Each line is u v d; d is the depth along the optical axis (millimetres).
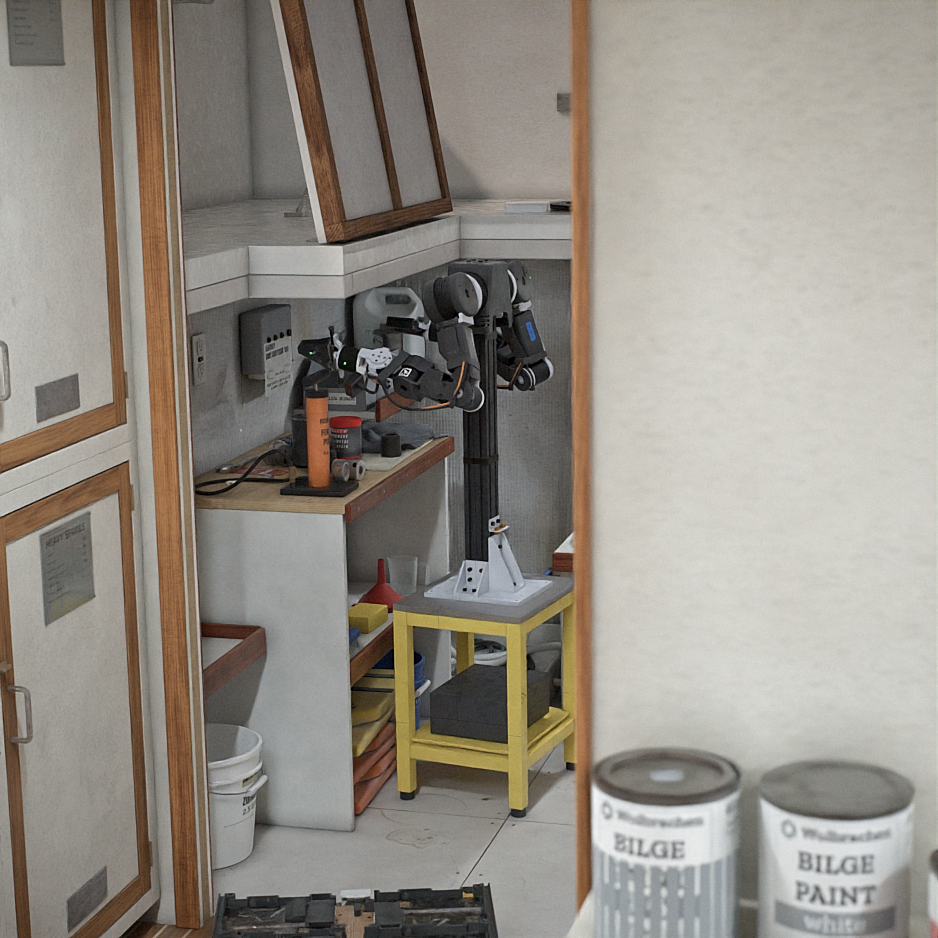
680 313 1411
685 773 1409
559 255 4852
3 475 3216
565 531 5588
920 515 1394
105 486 3583
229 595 4329
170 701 3793
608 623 1471
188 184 5247
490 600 4450
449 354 4241
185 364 3715
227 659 4093
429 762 4801
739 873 1402
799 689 1442
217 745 4344
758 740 1458
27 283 3279
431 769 4752
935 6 1324
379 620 4685
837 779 1383
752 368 1405
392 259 4380
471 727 4506
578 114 1390
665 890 1364
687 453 1430
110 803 3661
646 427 1434
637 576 1458
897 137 1347
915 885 1448
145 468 3723
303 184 5655
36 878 3387
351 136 4241
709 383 1415
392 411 5168
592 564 1465
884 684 1424
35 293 3307
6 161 3196
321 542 4246
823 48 1349
